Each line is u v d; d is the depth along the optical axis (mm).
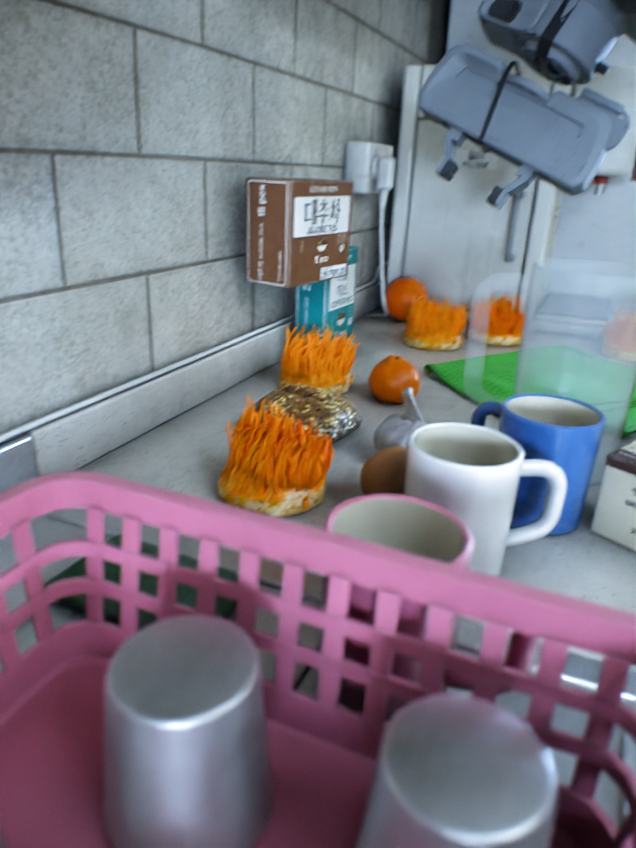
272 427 483
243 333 768
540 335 1062
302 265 696
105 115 502
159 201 581
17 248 448
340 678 285
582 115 608
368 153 944
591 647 239
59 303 493
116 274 546
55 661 325
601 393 738
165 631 251
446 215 1079
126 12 500
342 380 739
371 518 338
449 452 436
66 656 330
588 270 1273
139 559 313
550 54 606
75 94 470
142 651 240
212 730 216
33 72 432
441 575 254
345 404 624
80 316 516
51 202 469
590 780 248
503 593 246
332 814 259
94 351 538
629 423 672
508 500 384
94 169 501
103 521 319
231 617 373
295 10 744
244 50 663
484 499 375
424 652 264
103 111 499
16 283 453
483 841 178
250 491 472
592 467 456
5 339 453
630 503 448
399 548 345
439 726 214
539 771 199
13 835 243
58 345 500
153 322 603
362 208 1070
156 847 227
